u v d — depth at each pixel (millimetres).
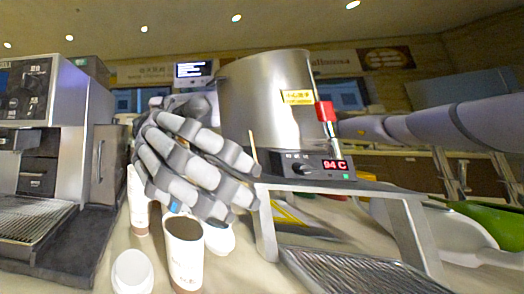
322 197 545
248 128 399
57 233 306
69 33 2261
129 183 376
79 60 581
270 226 295
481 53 1920
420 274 243
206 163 147
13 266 253
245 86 416
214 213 146
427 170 1461
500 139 268
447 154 1443
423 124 342
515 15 1737
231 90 453
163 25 2071
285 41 2451
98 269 270
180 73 1157
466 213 325
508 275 262
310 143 316
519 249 279
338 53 2373
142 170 221
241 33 2243
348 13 1836
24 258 258
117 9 1788
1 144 346
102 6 1744
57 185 428
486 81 1614
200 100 157
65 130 458
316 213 445
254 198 134
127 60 3092
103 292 233
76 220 368
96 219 373
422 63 2174
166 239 247
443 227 287
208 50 2755
